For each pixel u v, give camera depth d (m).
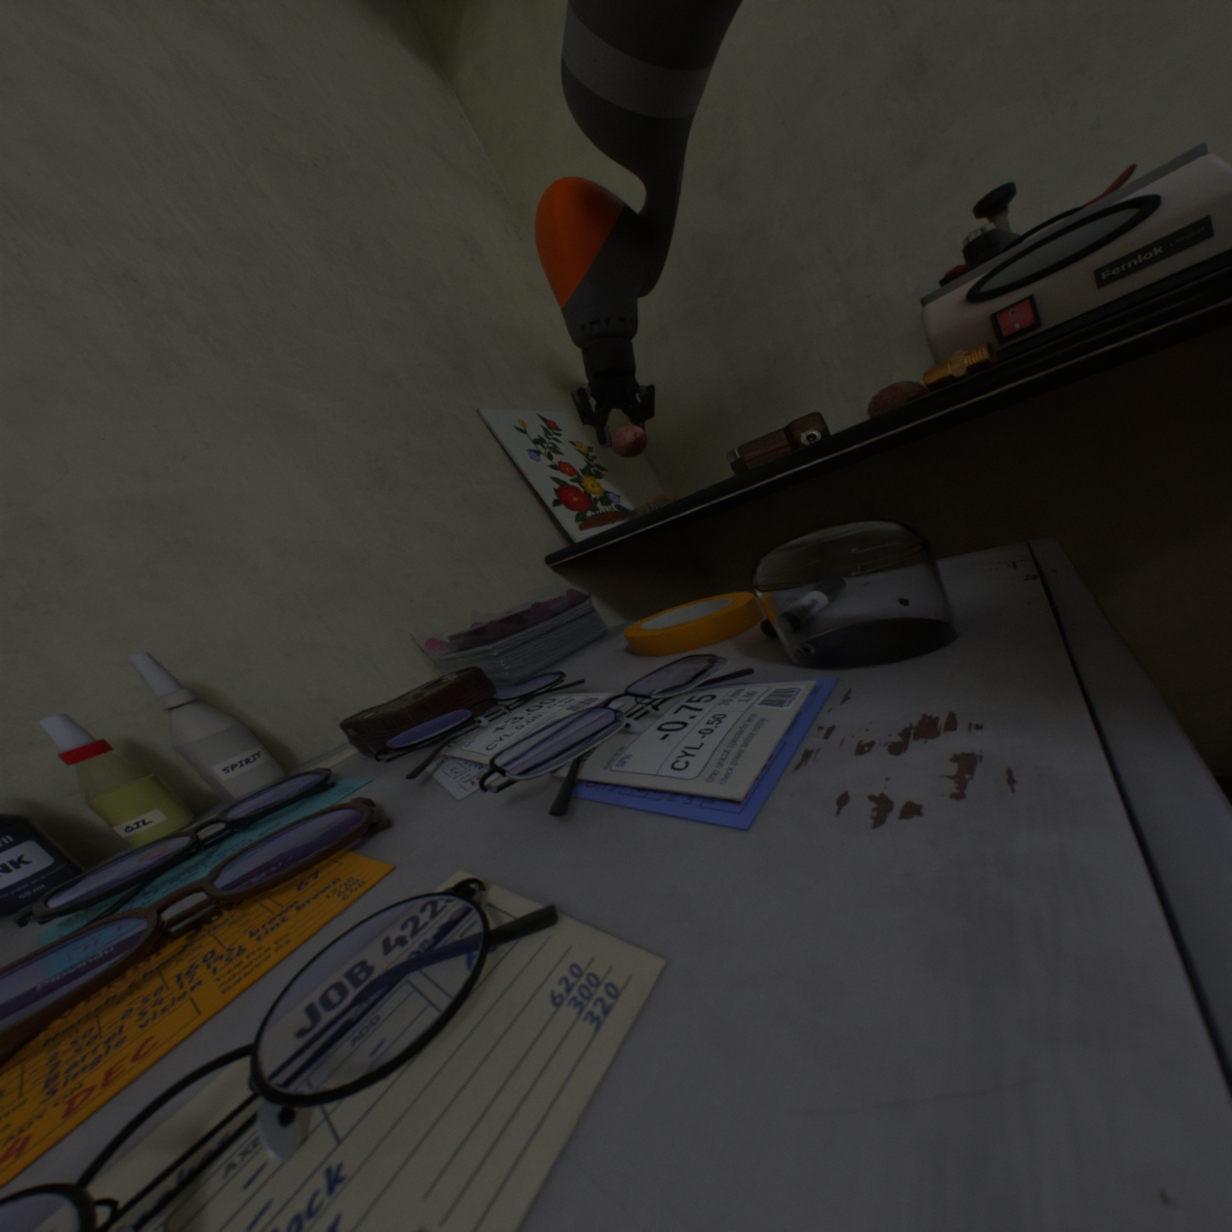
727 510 0.888
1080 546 0.624
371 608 0.483
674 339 0.780
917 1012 0.067
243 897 0.156
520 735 0.237
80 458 0.356
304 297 0.511
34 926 0.225
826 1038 0.067
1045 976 0.066
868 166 0.552
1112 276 0.312
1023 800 0.097
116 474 0.368
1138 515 0.577
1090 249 0.314
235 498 0.421
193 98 0.478
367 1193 0.067
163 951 0.156
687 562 0.952
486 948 0.096
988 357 0.337
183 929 0.162
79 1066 0.114
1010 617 0.191
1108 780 0.095
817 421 0.436
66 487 0.347
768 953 0.083
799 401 0.723
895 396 0.482
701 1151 0.060
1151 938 0.066
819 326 0.659
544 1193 0.061
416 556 0.533
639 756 0.164
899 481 0.703
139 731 0.344
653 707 0.190
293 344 0.491
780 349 0.701
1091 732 0.110
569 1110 0.068
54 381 0.356
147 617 0.362
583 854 0.131
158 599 0.368
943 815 0.101
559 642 0.469
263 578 0.422
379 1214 0.064
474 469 0.621
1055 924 0.072
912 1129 0.055
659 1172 0.059
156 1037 0.115
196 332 0.430
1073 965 0.066
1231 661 0.599
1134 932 0.067
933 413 0.334
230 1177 0.076
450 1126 0.072
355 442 0.513
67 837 0.309
